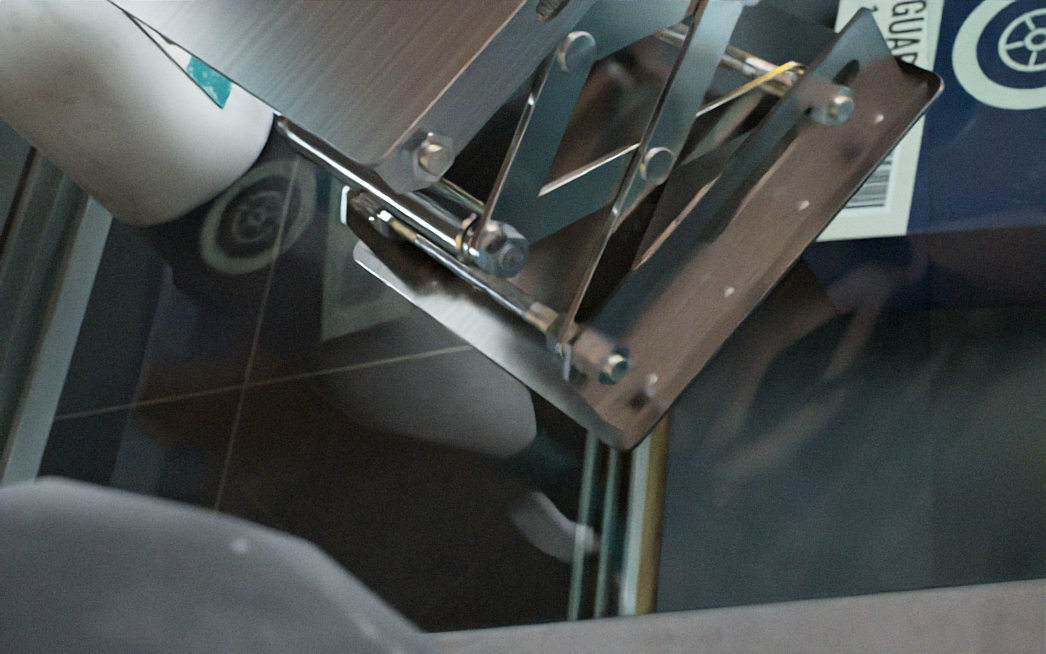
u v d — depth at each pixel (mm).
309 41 299
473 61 277
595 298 342
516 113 410
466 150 406
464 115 292
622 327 340
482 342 376
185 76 424
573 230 381
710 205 341
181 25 321
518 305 355
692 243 342
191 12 321
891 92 357
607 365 336
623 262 342
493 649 335
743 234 351
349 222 393
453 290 389
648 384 347
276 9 309
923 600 298
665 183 340
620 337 341
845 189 352
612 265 341
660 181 337
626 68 401
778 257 351
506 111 408
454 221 320
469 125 293
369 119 281
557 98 312
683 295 348
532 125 311
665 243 337
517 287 360
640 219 340
